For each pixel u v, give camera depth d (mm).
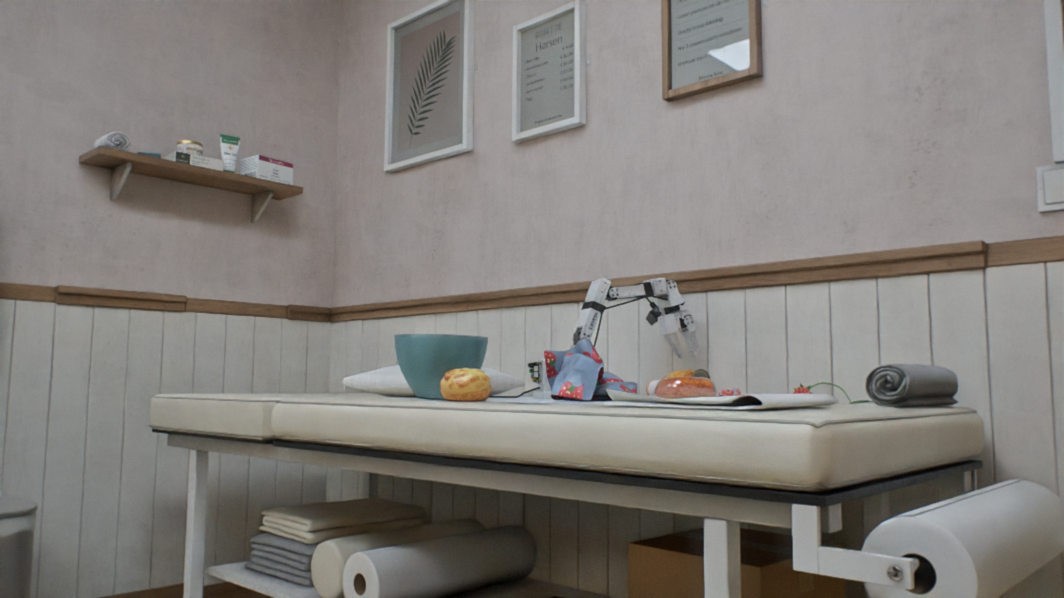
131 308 2362
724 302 1806
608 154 2069
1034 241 1402
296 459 1737
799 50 1734
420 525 1964
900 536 919
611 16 2097
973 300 1463
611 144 2065
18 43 2201
